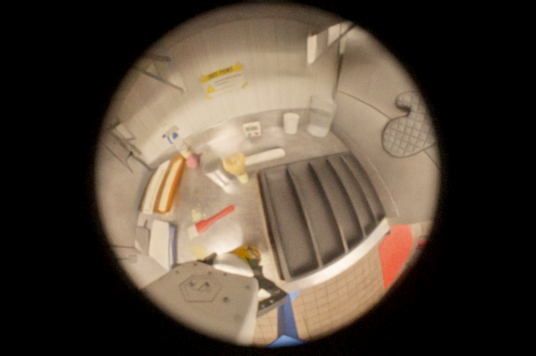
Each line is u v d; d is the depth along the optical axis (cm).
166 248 13.2
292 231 19.7
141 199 24.1
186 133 37.7
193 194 28.1
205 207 25.2
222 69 18.7
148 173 37.9
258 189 24.9
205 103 29.2
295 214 21.8
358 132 26.8
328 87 29.1
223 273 5.4
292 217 21.6
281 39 10.4
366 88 12.2
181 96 20.7
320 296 32.6
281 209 23.1
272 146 35.8
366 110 17.8
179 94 19.4
